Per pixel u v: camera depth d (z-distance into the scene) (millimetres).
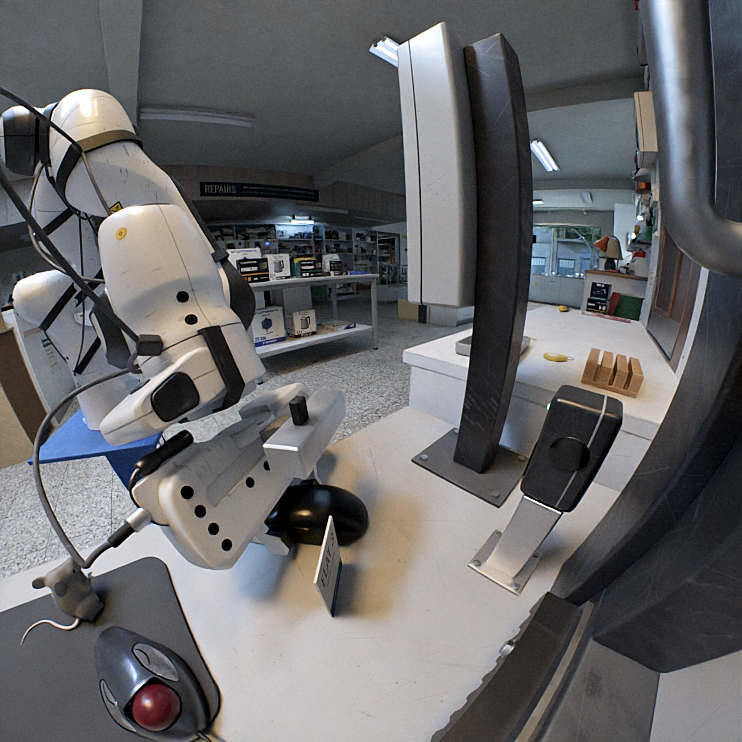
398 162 3726
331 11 772
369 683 98
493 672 68
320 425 171
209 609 141
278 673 102
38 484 80
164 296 144
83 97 119
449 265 209
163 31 649
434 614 144
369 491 274
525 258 194
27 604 86
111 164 161
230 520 146
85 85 798
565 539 184
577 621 74
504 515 225
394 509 248
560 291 5979
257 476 184
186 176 2932
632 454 224
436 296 229
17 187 1430
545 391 298
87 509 698
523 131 147
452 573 176
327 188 4521
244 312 281
